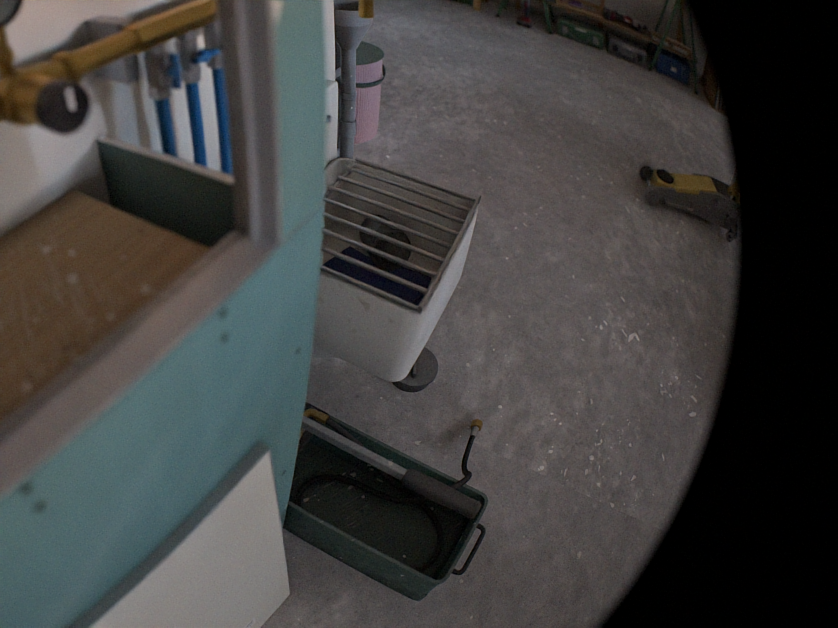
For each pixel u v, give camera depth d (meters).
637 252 1.217
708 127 1.727
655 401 0.825
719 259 1.053
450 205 0.858
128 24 0.521
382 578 0.751
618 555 0.596
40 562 0.335
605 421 0.855
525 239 1.389
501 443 0.922
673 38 2.338
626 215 1.361
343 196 1.081
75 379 0.371
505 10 3.417
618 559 0.589
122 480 0.371
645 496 0.661
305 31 0.338
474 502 0.633
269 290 0.428
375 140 1.958
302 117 0.372
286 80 0.340
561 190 1.539
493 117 2.005
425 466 0.814
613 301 1.109
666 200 1.322
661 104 1.981
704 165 1.473
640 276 1.141
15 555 0.310
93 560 0.391
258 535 0.601
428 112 2.095
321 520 0.786
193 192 0.549
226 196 0.518
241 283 0.390
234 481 0.523
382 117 2.100
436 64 2.522
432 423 1.014
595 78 2.287
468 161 1.762
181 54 0.569
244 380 0.459
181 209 0.578
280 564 0.699
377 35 2.954
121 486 0.373
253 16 0.311
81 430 0.311
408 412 1.052
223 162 0.697
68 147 0.592
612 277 1.176
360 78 1.784
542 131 1.869
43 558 0.336
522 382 1.022
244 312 0.409
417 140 1.921
